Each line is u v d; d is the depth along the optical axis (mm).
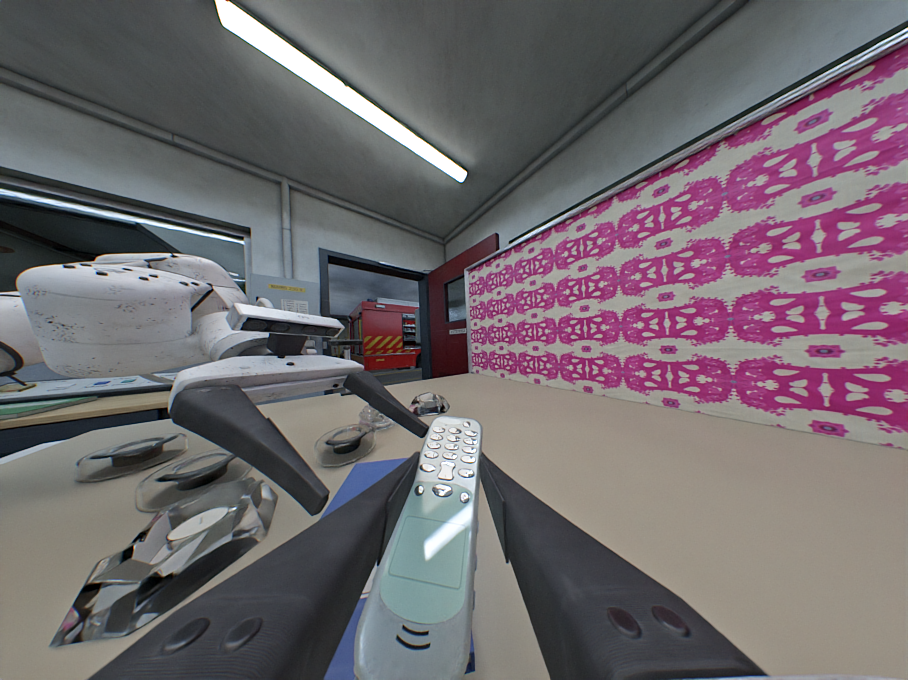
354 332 5967
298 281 1403
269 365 172
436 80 925
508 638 126
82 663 120
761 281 416
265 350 196
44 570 171
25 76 879
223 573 166
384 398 199
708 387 478
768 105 393
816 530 190
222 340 195
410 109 1036
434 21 755
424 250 2210
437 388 831
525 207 1467
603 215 641
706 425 423
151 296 171
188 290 200
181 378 127
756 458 305
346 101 957
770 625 129
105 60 837
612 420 461
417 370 5192
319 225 1594
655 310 549
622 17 756
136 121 1053
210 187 1237
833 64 600
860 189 338
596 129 1087
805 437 364
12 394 713
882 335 328
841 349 354
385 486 83
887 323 325
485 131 1153
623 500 231
